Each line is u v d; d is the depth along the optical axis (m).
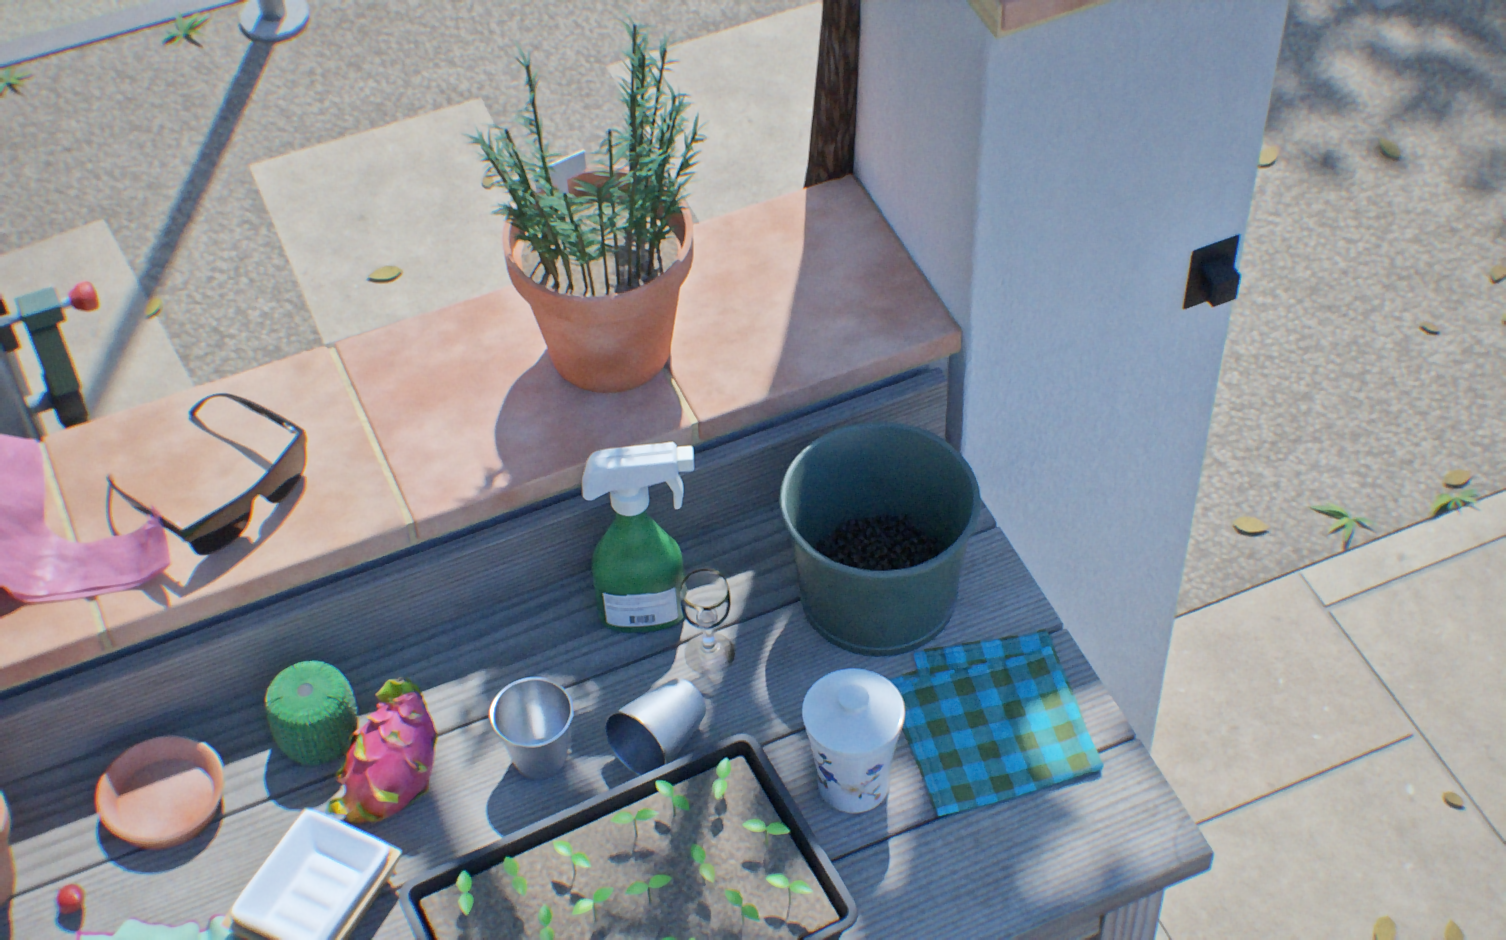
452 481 2.084
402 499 2.077
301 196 3.771
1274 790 3.033
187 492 2.082
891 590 2.033
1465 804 3.008
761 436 2.176
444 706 2.100
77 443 2.121
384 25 4.039
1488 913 2.916
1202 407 2.438
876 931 1.949
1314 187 3.739
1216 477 3.365
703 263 2.251
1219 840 2.987
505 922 1.916
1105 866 1.984
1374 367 3.493
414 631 2.146
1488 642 3.174
